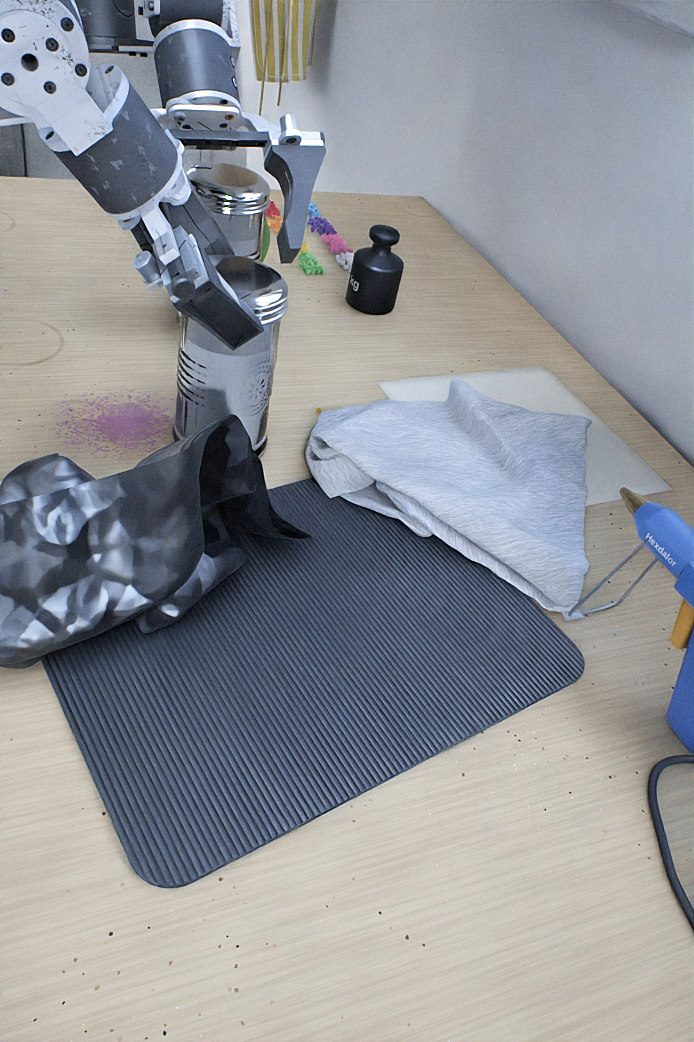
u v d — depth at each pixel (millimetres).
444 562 566
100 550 439
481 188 1020
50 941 347
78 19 380
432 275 933
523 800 439
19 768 403
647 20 740
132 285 790
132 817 391
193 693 449
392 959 366
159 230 440
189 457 420
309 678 471
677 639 486
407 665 491
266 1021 339
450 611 532
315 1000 348
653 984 379
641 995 374
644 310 783
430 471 600
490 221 1009
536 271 934
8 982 333
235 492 487
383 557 559
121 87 410
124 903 364
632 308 797
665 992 377
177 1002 338
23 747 411
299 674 472
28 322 707
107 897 365
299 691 463
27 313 718
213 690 453
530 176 925
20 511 417
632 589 585
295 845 398
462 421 701
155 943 354
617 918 399
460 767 448
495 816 429
